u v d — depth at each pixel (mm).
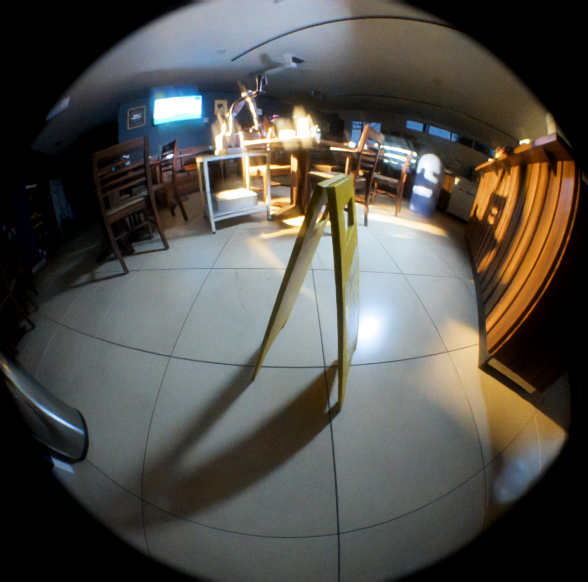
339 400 472
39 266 1047
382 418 487
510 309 464
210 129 2603
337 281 272
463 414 437
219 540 135
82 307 704
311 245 363
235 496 282
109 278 947
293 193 1717
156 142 1991
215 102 2238
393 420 477
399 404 519
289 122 6469
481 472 210
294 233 1463
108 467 186
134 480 207
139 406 428
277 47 1132
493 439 297
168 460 319
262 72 2073
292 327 771
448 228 2207
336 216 221
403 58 889
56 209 1628
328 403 539
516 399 383
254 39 833
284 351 683
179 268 1052
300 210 1849
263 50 1192
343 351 354
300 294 925
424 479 289
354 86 2583
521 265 441
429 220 2322
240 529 190
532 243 354
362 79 2106
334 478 348
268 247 1270
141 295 847
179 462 326
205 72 1583
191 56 870
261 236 1401
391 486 300
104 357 523
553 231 190
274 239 1367
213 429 439
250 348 683
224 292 909
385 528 176
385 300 921
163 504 183
